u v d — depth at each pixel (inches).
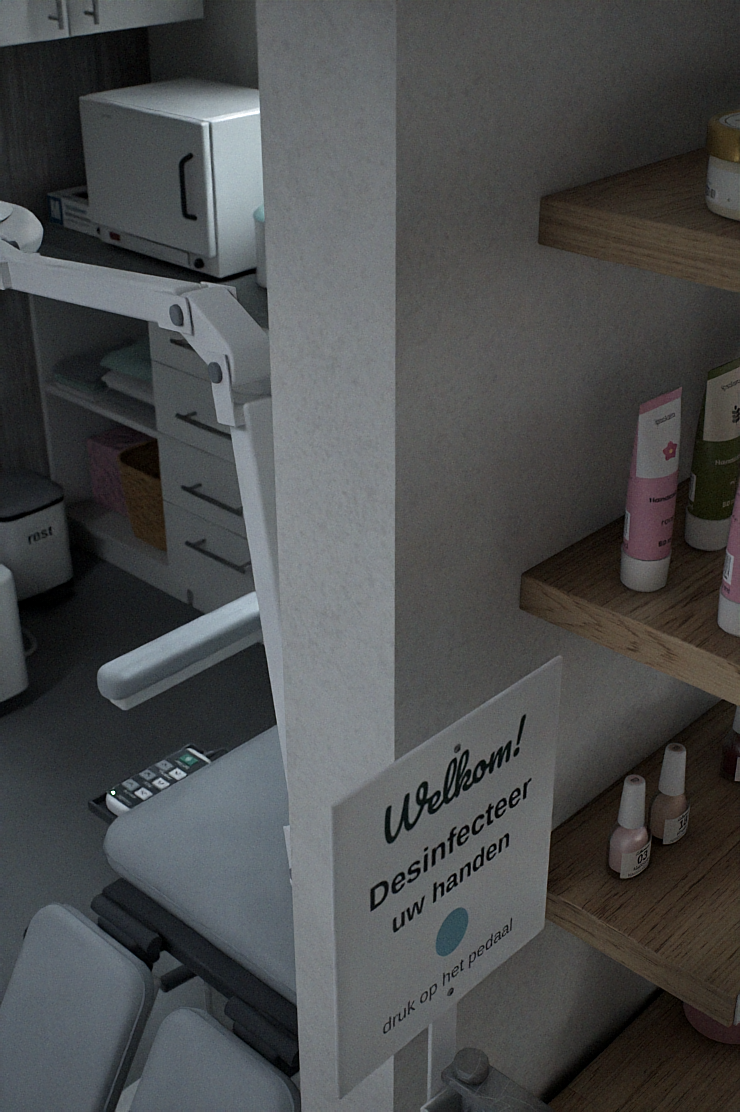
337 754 36.86
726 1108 47.56
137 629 138.04
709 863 41.29
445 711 36.24
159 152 118.48
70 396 141.06
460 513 33.88
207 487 128.64
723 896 40.07
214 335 40.85
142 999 70.56
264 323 113.89
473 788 31.64
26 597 140.85
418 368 30.95
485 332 32.28
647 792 44.19
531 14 29.85
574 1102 47.81
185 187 116.19
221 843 76.37
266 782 80.97
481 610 35.93
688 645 33.65
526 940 36.06
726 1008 37.02
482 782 31.84
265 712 125.65
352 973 30.47
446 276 30.62
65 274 49.56
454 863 32.11
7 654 122.30
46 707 126.50
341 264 30.40
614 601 35.37
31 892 105.46
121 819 78.60
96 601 142.79
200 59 136.40
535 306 33.36
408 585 33.30
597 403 36.73
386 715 34.84
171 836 77.01
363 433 31.81
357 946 30.26
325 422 32.58
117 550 147.89
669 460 34.22
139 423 134.58
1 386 141.39
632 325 36.73
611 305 35.70
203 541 131.59
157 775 83.98
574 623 35.95
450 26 28.19
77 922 73.76
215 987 72.15
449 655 35.53
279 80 29.76
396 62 27.43
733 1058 49.41
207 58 135.67
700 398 40.66
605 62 32.25
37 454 147.33
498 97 29.95
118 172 123.28
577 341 35.12
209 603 139.40
